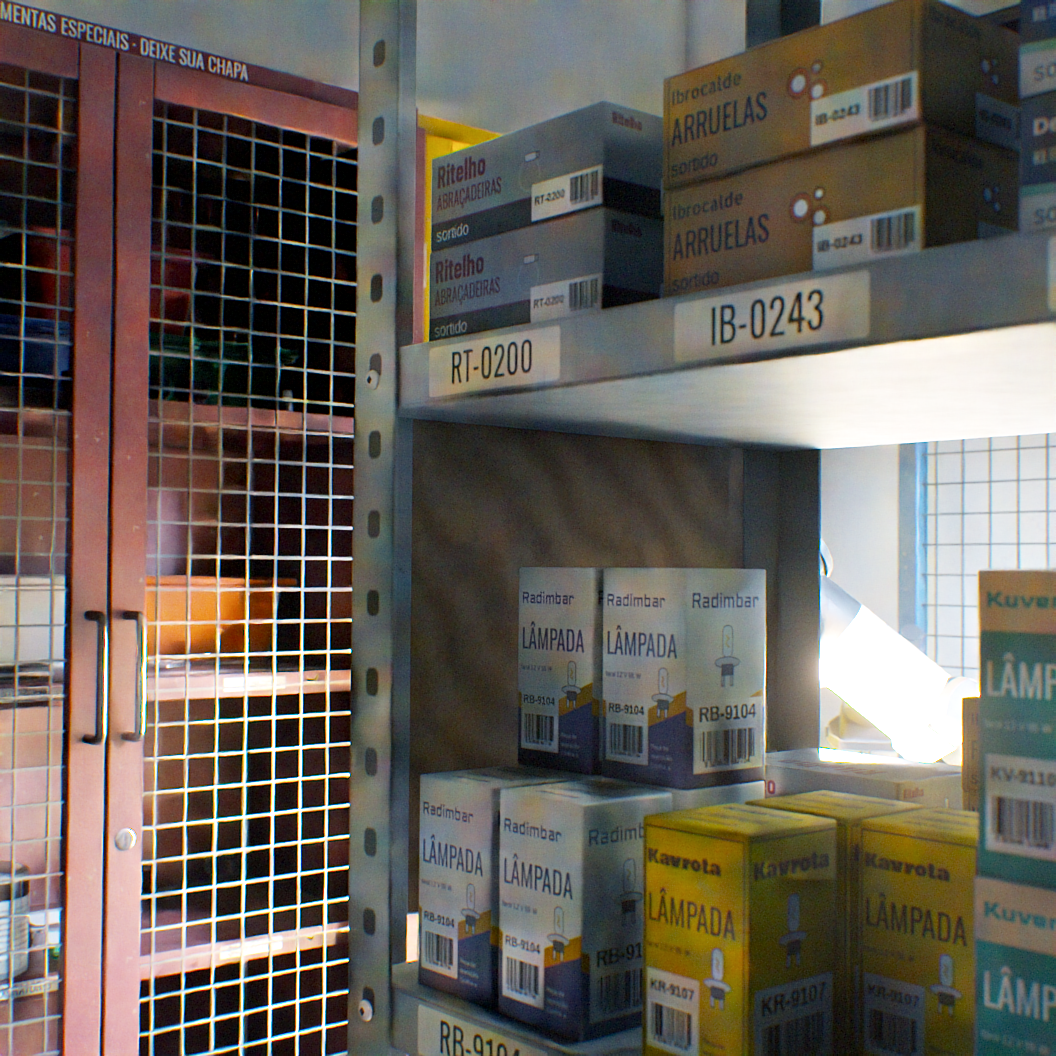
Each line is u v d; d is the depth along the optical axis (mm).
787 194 541
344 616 2125
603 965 620
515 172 659
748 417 725
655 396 642
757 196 552
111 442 1719
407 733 741
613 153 619
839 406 674
